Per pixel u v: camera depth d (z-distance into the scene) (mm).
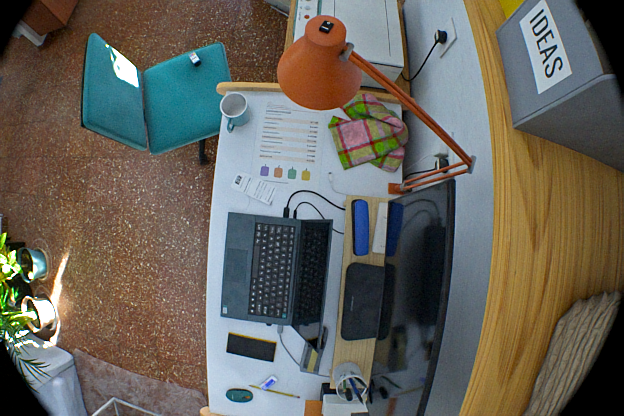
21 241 1556
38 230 1597
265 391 853
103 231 1617
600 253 161
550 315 155
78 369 1465
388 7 831
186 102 1237
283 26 1786
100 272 1588
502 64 174
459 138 660
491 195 515
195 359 1551
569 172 167
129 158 1671
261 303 875
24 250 1398
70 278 1572
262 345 863
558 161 168
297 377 862
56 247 1591
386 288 648
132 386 1467
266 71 1746
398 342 516
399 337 516
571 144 160
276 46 1767
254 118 948
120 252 1607
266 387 839
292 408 847
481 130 556
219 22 1784
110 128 916
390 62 805
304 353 840
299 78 432
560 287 157
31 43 1780
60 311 1538
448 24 655
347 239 817
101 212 1630
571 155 169
